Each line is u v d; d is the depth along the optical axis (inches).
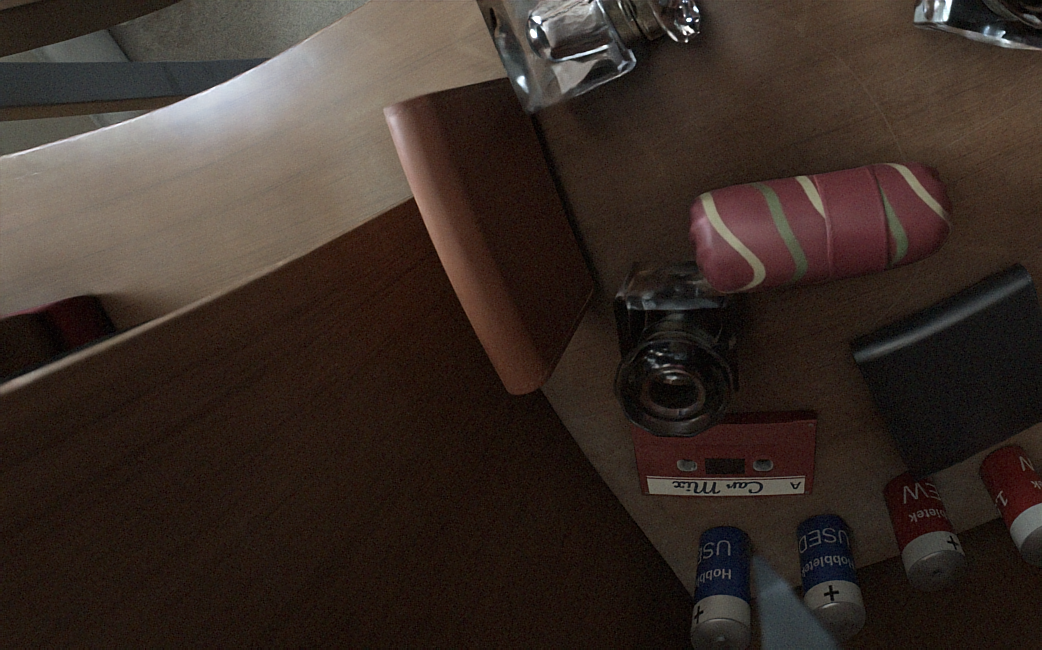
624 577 8.46
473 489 6.27
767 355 9.38
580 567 7.50
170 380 3.81
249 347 4.34
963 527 10.42
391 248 7.00
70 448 3.40
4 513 3.20
